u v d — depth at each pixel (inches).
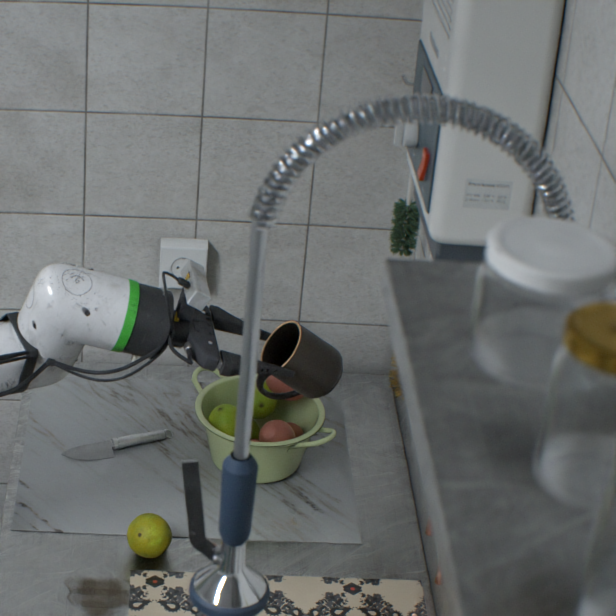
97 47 101.15
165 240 108.93
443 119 55.37
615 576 33.75
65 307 82.78
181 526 99.01
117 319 83.50
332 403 111.28
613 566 34.05
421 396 39.54
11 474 103.11
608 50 61.56
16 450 105.38
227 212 108.03
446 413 38.93
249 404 62.26
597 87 63.28
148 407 110.07
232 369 84.40
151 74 102.19
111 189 107.24
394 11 98.98
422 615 92.44
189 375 113.82
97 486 102.22
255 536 98.40
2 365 85.78
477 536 34.82
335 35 100.14
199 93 102.89
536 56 69.37
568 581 33.58
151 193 107.34
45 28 100.44
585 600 33.05
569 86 67.86
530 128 71.51
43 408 109.55
